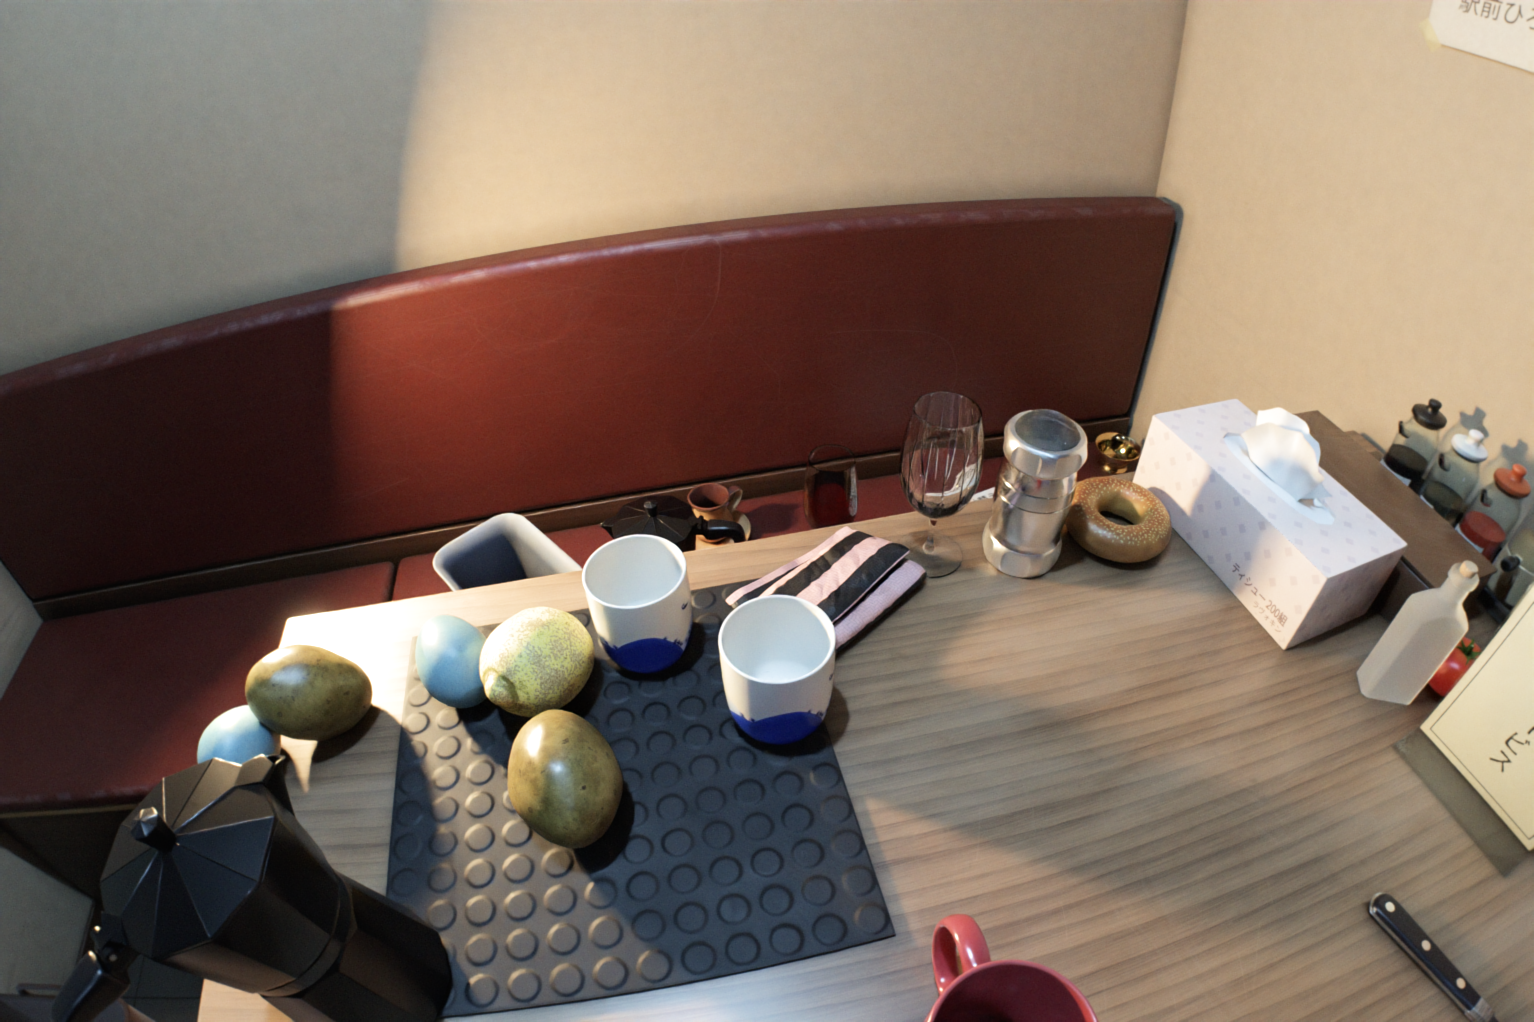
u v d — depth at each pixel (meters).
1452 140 0.576
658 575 0.585
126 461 0.904
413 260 0.927
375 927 0.340
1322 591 0.503
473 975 0.390
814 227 0.947
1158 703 0.522
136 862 0.253
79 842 0.875
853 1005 0.379
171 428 0.896
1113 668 0.550
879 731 0.523
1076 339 1.139
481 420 1.012
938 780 0.490
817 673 0.462
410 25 0.746
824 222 0.951
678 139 0.910
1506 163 0.523
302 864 0.290
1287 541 0.528
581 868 0.446
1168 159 1.036
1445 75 0.559
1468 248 0.593
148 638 0.984
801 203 0.999
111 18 0.630
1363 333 0.760
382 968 0.334
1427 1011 0.319
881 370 1.103
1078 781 0.479
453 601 0.635
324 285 0.915
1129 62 0.940
